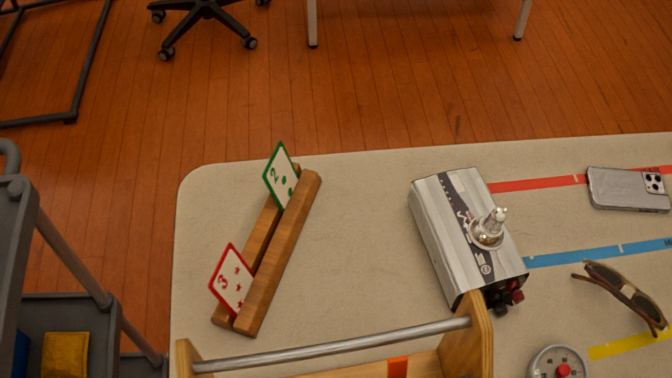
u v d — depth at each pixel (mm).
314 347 472
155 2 2164
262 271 680
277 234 711
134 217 1646
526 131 1829
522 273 633
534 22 2203
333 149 1790
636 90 1963
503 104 1905
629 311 650
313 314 668
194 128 1857
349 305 674
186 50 2105
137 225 1629
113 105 1938
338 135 1825
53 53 2147
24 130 1882
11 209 633
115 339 895
